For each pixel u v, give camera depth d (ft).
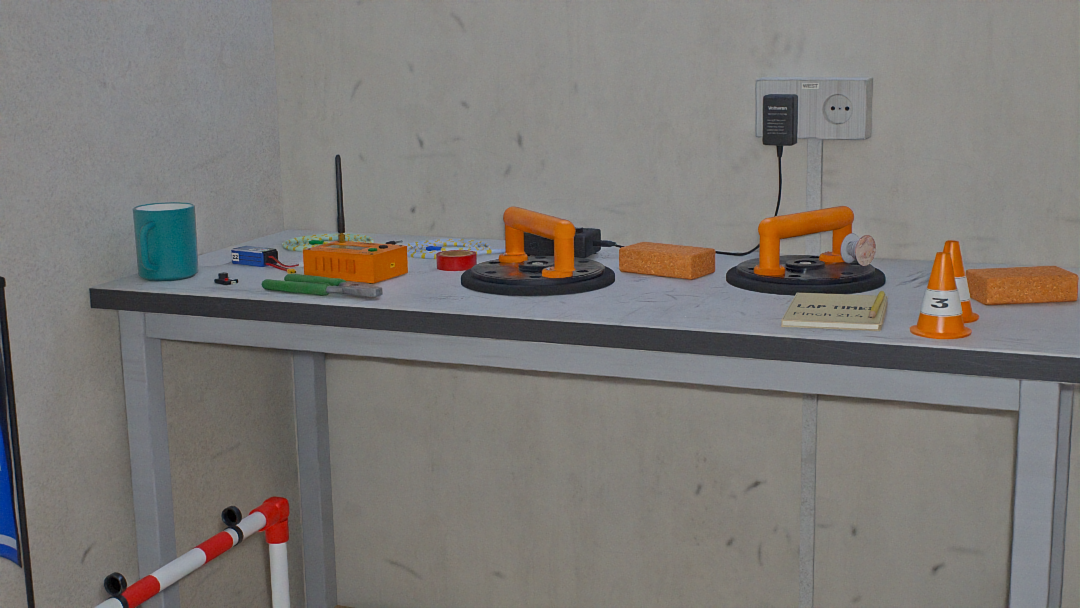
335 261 6.175
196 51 6.893
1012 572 5.026
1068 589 6.529
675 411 7.071
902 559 6.790
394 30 7.231
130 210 6.512
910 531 6.749
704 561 7.170
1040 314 5.322
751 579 7.096
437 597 7.797
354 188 7.493
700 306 5.567
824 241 6.632
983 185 6.322
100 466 6.427
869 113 6.376
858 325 5.137
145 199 6.606
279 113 7.572
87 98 6.201
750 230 6.751
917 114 6.367
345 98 7.409
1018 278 5.470
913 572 6.783
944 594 6.748
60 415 6.165
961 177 6.350
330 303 5.761
